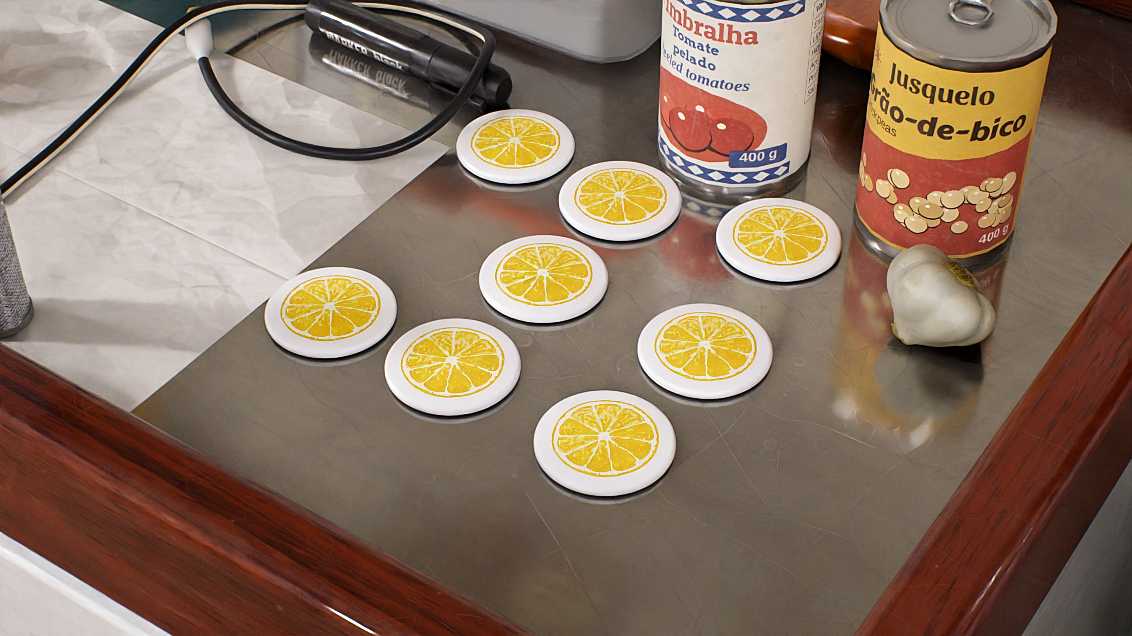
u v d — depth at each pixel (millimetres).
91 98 919
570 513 710
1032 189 861
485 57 900
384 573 636
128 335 787
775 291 807
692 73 823
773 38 802
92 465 677
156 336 786
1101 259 823
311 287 802
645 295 806
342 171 873
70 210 851
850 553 694
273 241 834
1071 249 828
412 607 625
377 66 940
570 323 792
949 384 763
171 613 701
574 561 692
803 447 736
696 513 710
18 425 693
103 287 810
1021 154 791
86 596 769
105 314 797
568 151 877
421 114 908
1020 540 649
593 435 733
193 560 664
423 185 865
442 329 782
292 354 778
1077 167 874
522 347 781
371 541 700
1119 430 722
